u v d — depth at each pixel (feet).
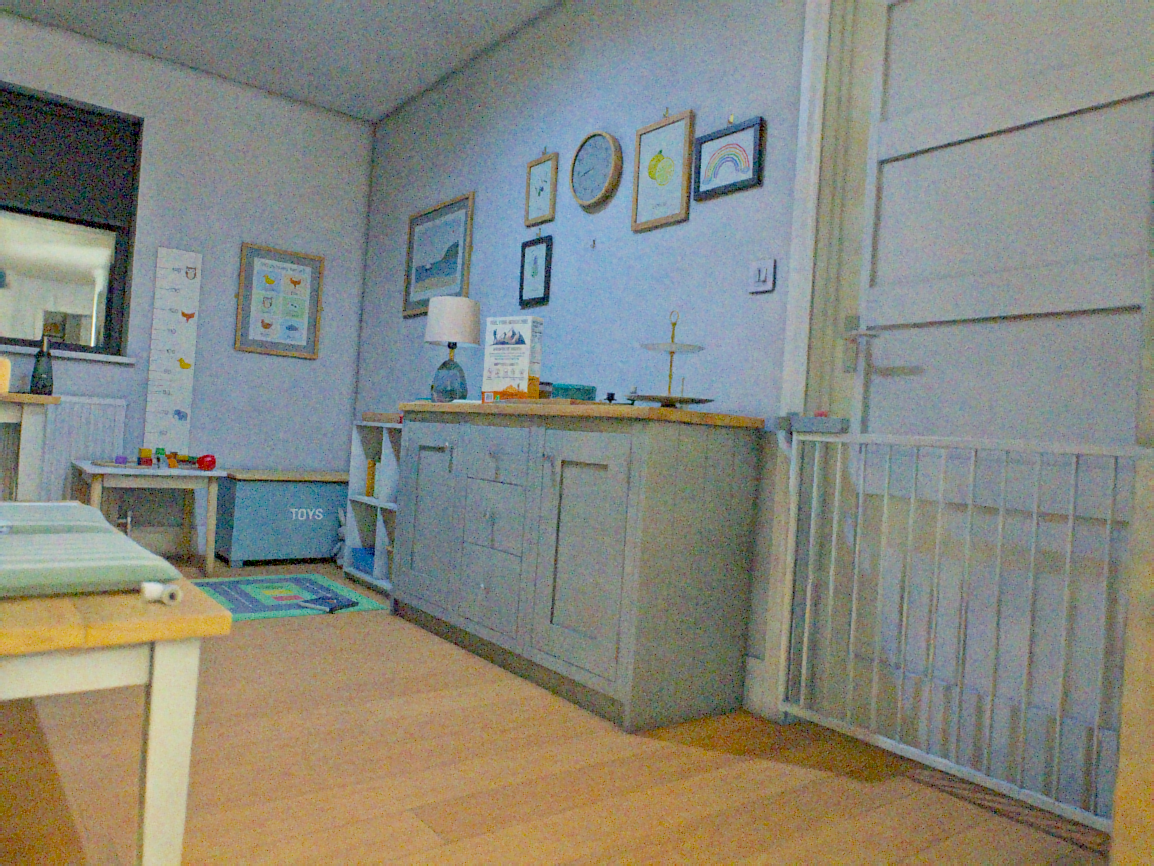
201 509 13.486
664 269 8.601
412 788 5.290
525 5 10.576
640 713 6.582
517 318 8.970
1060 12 5.882
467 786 5.375
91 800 4.842
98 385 12.541
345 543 12.280
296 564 13.151
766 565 7.301
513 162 11.132
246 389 13.858
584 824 4.955
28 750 5.476
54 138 12.476
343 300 14.831
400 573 9.921
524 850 4.597
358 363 15.003
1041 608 5.740
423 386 12.864
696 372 8.137
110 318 13.213
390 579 11.245
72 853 4.257
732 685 7.237
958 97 6.454
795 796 5.561
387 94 13.720
